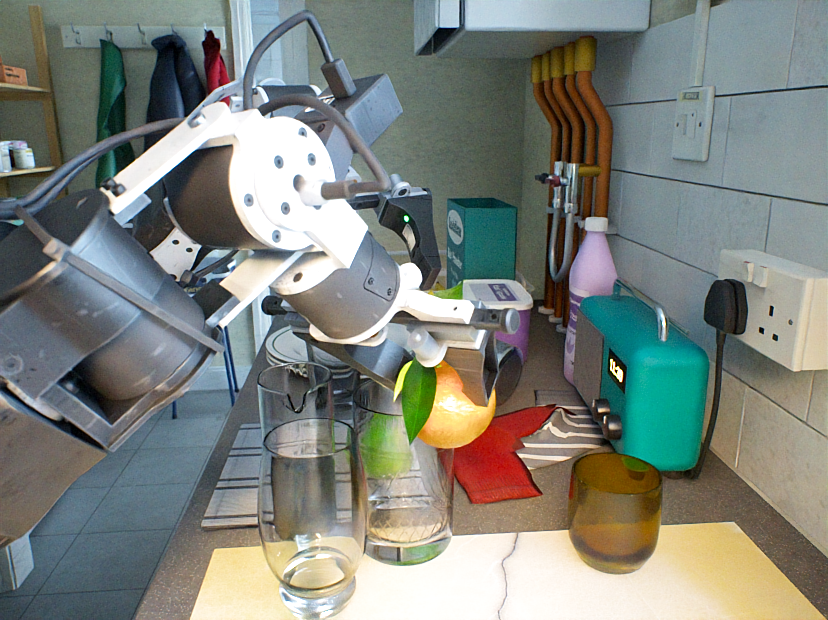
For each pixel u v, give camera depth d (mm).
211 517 681
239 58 3074
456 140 1750
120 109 3046
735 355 764
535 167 1653
